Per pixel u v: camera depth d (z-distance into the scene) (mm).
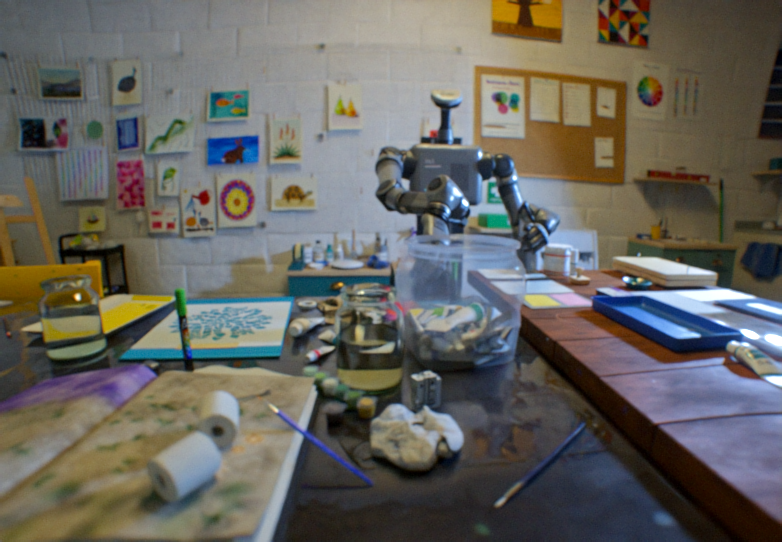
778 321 771
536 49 2391
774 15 2431
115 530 256
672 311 816
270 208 2489
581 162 2541
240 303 1025
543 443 444
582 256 2616
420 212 1115
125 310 926
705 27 2411
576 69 2428
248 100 2321
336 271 2250
